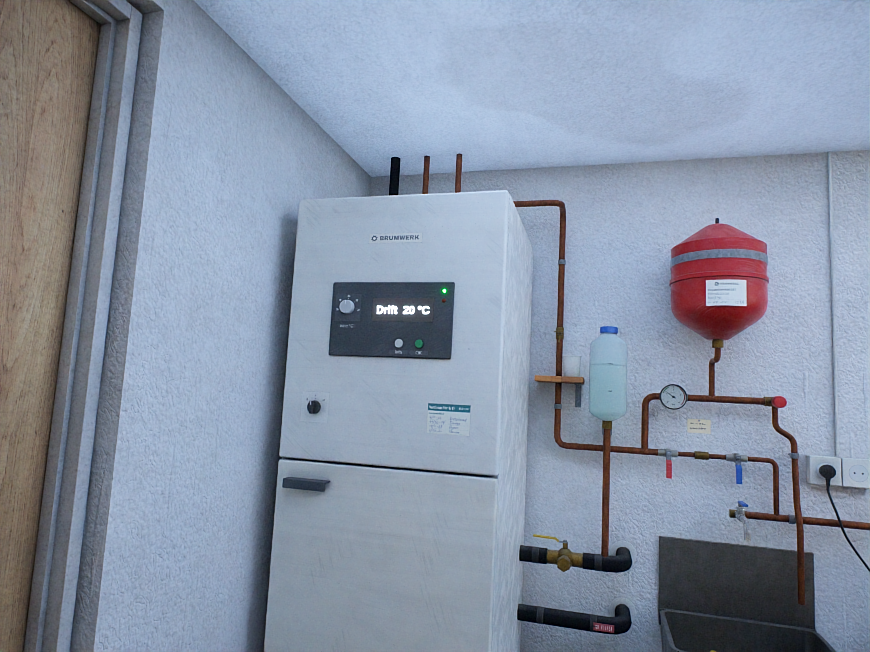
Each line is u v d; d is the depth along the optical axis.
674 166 2.032
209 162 1.374
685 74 1.503
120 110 1.173
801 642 1.735
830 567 1.767
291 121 1.733
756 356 1.891
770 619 1.782
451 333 1.484
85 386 1.110
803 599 1.688
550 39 1.386
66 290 1.134
